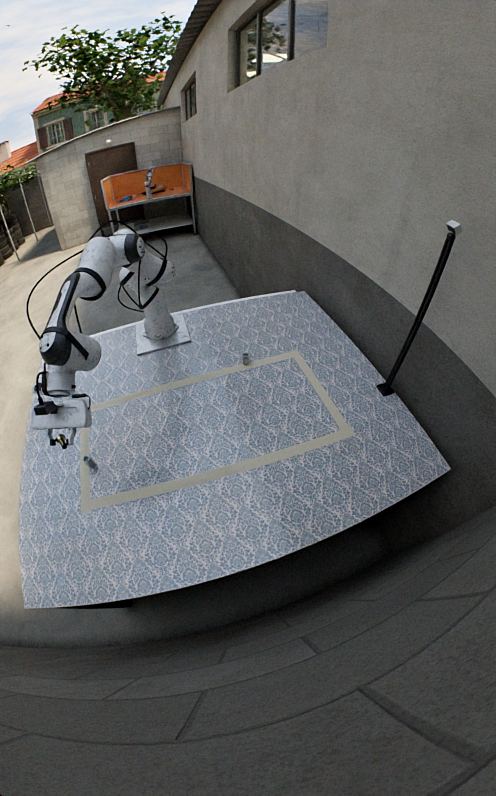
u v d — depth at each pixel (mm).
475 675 94
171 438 975
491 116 305
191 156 3712
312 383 1156
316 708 156
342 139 871
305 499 842
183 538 752
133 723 161
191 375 1174
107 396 1092
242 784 57
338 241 1230
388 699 126
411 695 116
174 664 493
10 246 5652
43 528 713
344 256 1232
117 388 1121
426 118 489
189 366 1209
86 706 199
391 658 205
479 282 631
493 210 482
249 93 1315
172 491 847
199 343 1309
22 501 761
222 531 772
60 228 4566
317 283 1555
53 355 529
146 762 81
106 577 647
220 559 717
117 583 641
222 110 1868
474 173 472
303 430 1009
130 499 819
